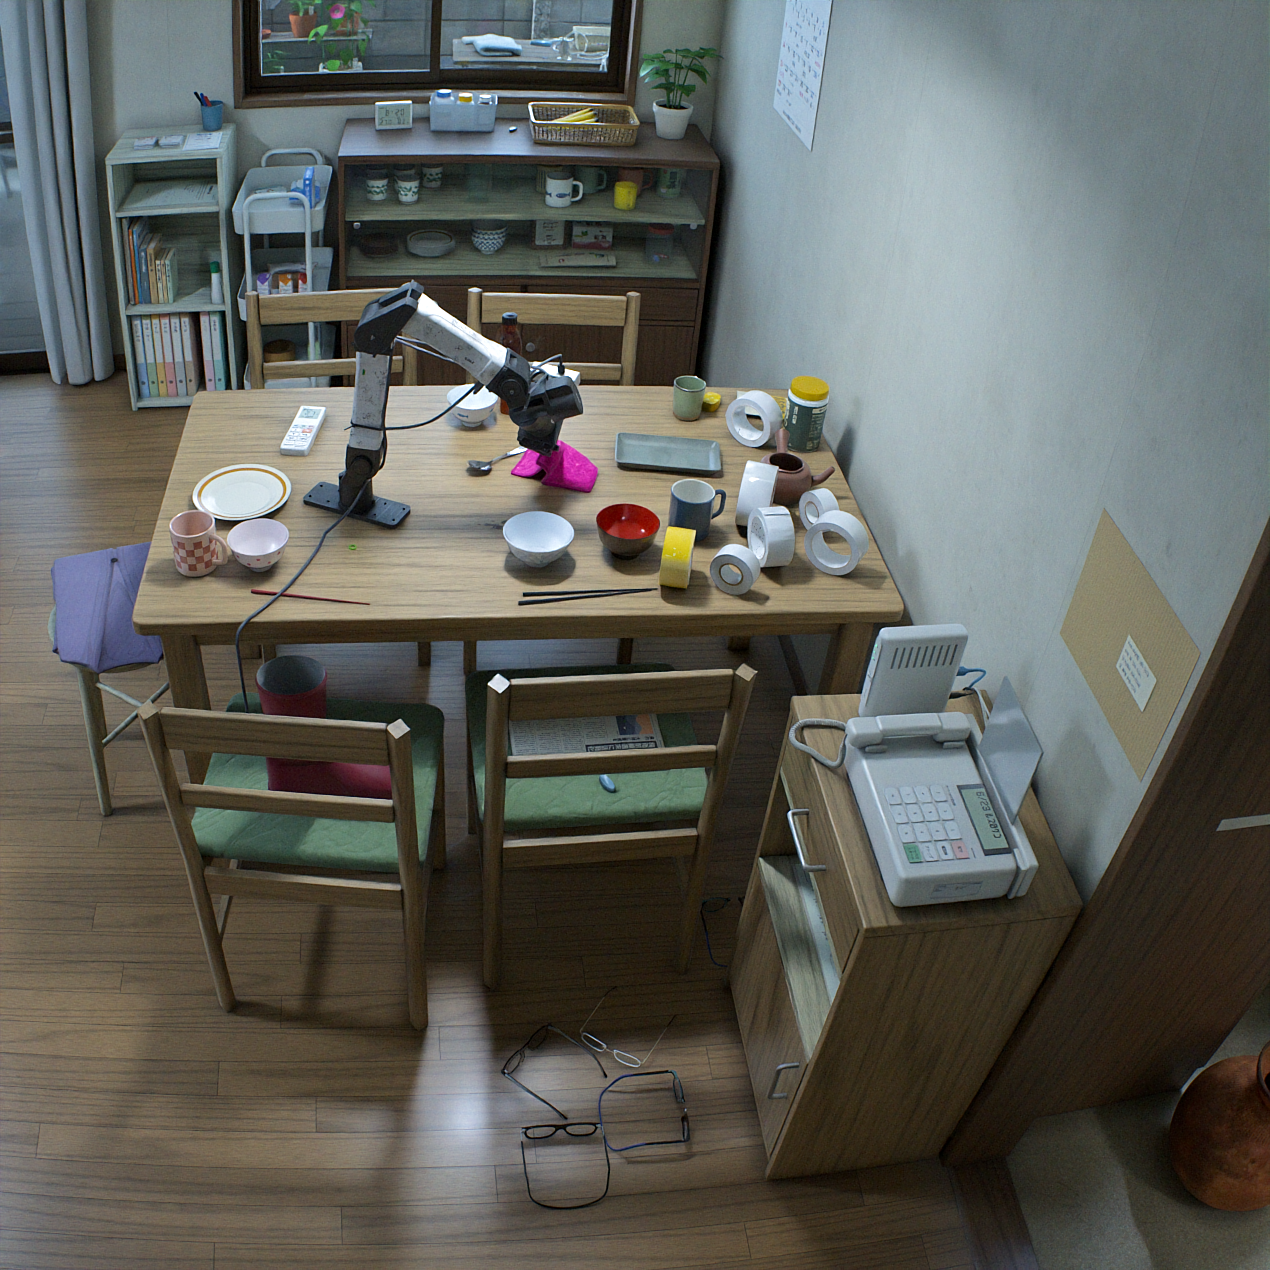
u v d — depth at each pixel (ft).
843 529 7.329
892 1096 6.365
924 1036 5.978
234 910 8.073
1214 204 4.254
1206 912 5.939
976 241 6.493
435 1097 7.150
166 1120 6.797
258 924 8.008
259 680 6.508
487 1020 7.612
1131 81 4.725
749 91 11.024
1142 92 4.652
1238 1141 6.244
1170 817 4.959
